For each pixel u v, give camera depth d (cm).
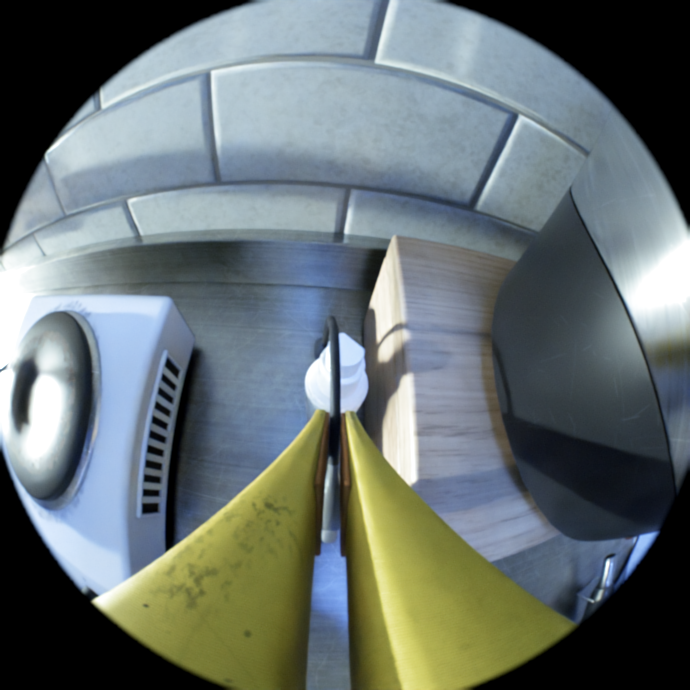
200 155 15.3
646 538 16.1
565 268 7.6
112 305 16.1
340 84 11.6
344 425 8.2
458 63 9.1
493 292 15.9
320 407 15.4
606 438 5.7
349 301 27.6
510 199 18.5
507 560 17.7
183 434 19.9
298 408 22.4
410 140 15.3
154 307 16.5
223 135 14.2
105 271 22.8
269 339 24.7
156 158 14.4
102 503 10.2
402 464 12.2
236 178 17.7
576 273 6.9
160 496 15.1
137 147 12.8
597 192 5.5
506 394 10.8
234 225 22.0
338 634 13.9
